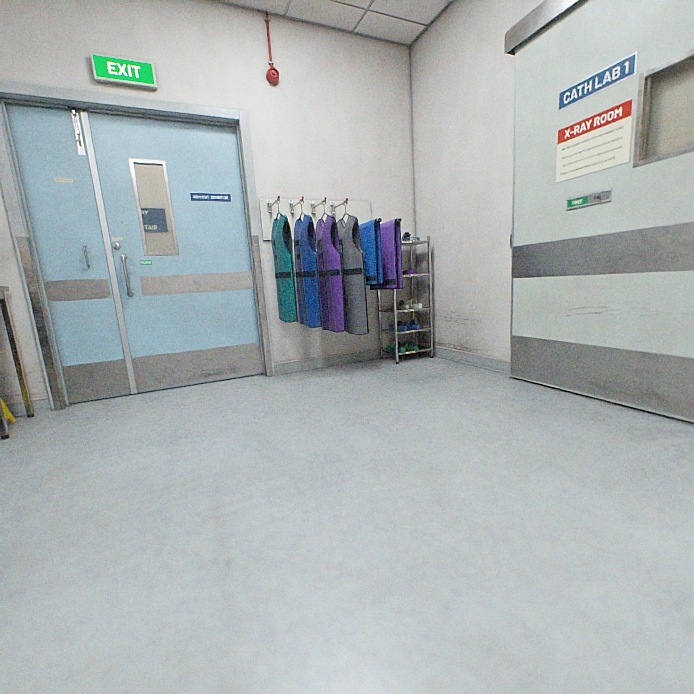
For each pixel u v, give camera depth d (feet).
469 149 9.791
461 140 10.005
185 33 8.976
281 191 10.440
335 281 9.709
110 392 9.695
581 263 7.243
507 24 8.288
